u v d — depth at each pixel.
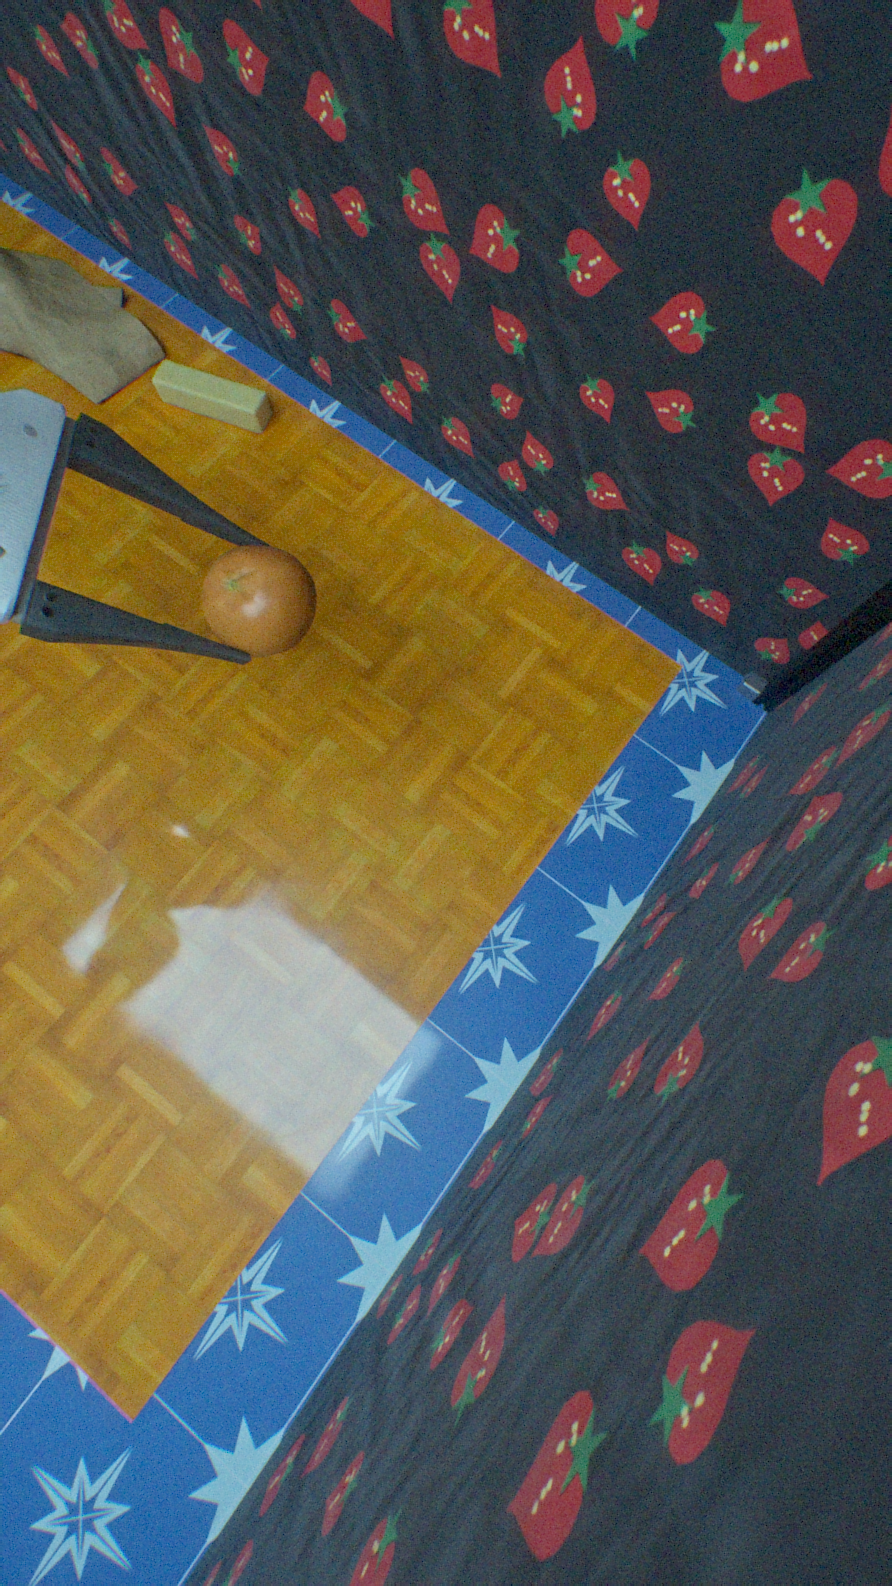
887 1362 0.129
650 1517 0.155
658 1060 0.329
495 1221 0.386
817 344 0.385
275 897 0.590
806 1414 0.137
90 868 0.590
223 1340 0.501
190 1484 0.477
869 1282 0.144
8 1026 0.552
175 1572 0.463
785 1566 0.121
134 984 0.565
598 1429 0.190
